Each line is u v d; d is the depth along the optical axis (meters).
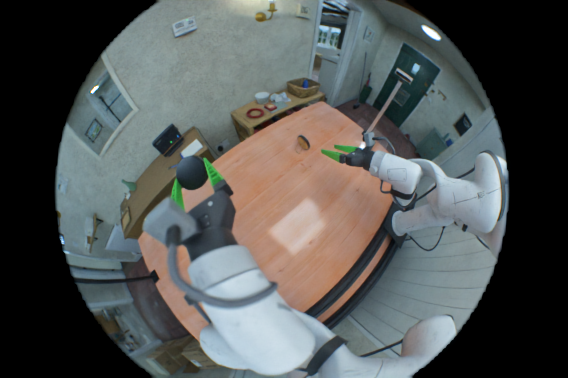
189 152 0.632
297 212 0.506
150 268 0.361
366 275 0.404
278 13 0.288
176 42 0.186
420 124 1.473
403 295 0.336
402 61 0.828
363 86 1.930
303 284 0.403
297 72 0.948
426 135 1.473
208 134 0.919
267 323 0.061
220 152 1.183
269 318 0.065
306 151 0.613
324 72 1.717
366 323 0.367
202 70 0.465
